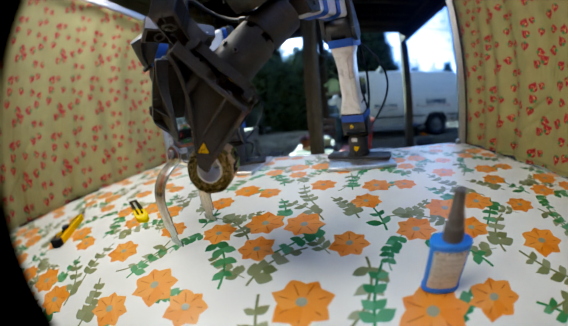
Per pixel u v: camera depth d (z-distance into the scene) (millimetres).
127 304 73
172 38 157
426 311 114
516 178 316
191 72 150
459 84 675
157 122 219
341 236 247
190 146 1474
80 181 249
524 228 171
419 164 517
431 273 132
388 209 306
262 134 9899
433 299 125
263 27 184
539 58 304
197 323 94
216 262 184
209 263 179
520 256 132
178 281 137
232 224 275
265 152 5214
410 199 329
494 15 424
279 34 200
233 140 573
